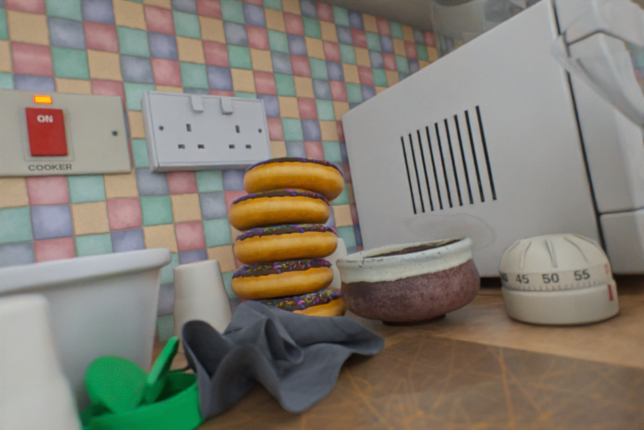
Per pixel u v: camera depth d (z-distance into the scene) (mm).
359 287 305
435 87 430
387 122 494
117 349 225
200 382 200
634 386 162
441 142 430
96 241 395
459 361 221
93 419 175
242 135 474
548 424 145
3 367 120
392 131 488
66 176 388
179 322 349
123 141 415
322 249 353
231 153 462
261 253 341
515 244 287
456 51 405
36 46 389
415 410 172
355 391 203
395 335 297
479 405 167
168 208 440
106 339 218
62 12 407
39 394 127
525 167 358
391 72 694
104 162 402
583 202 323
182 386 235
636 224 295
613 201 305
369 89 655
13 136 361
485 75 381
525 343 236
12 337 124
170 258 272
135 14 450
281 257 343
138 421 175
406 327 313
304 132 565
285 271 345
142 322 244
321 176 358
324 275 363
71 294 203
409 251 390
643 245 293
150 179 433
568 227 334
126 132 419
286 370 253
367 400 190
